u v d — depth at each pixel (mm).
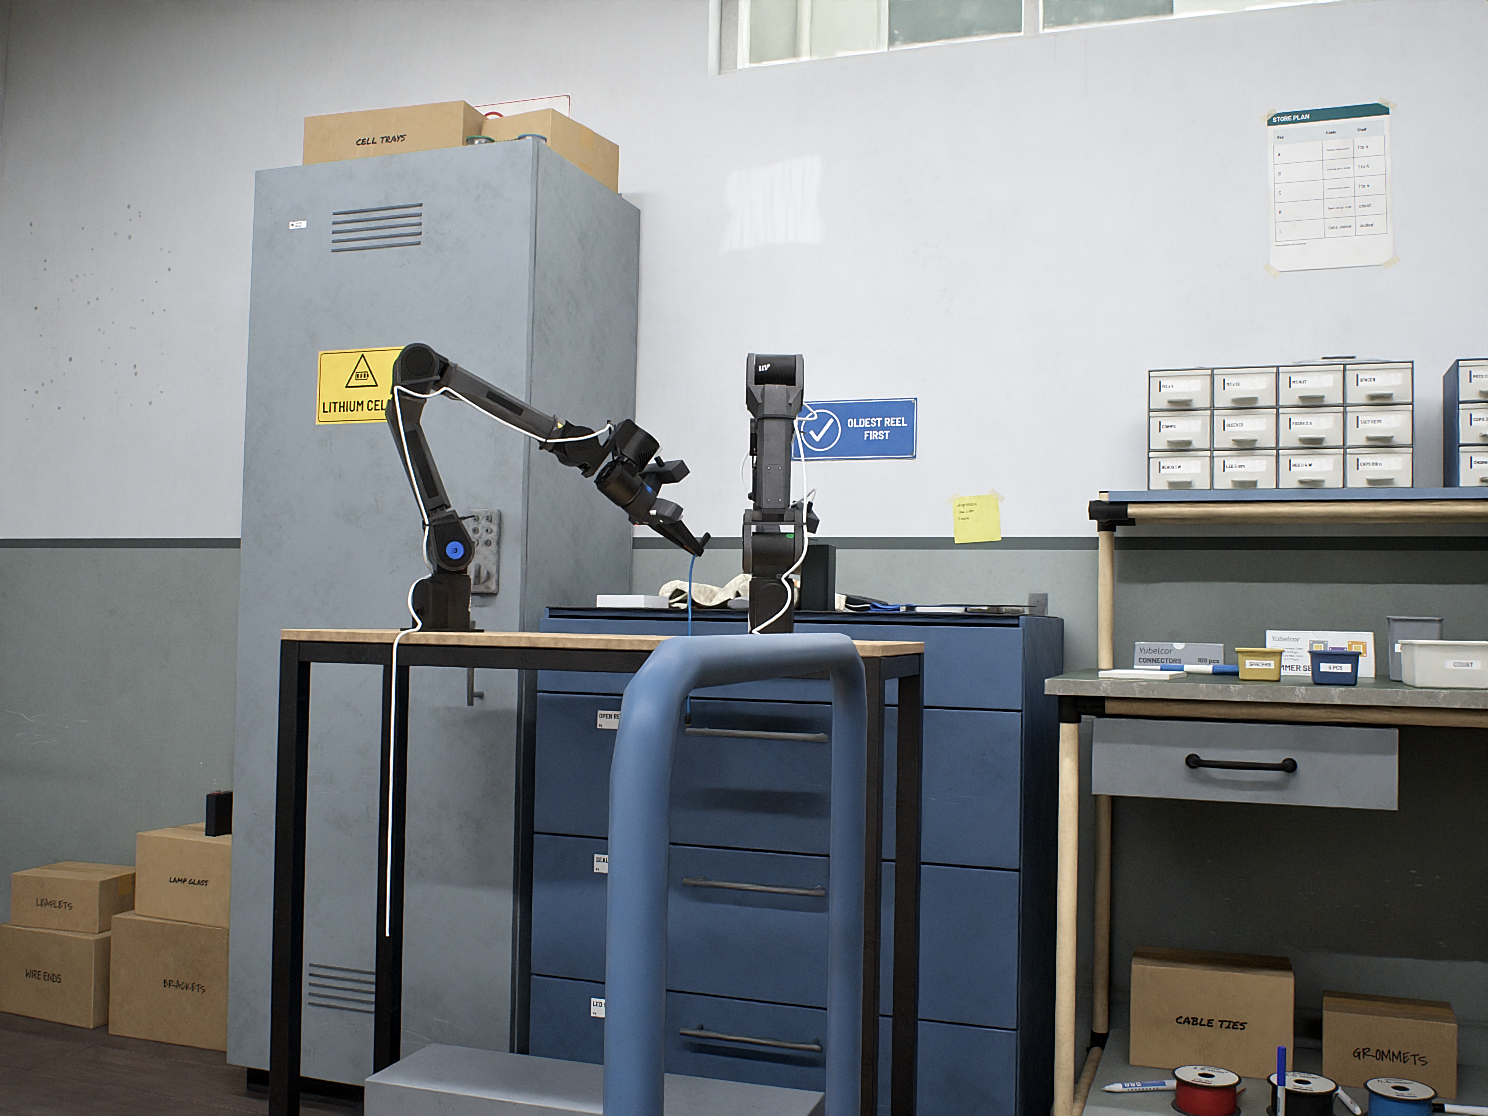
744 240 2868
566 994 2361
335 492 2599
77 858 3388
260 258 2683
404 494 2547
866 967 1739
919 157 2751
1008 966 2114
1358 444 2273
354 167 2619
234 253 3308
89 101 3489
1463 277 2410
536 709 2512
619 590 2844
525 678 2473
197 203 3354
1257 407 2330
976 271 2702
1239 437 2317
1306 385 2304
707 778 2292
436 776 2498
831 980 856
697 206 2907
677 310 2912
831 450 2782
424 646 1950
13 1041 2913
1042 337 2654
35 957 3088
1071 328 2636
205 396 3317
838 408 2781
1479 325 2398
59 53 3532
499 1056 2134
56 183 3513
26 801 3452
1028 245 2671
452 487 2514
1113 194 2621
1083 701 2001
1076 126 2650
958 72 2732
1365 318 2461
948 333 2716
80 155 3490
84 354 3453
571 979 2366
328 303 2624
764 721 2264
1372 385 2269
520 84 3065
